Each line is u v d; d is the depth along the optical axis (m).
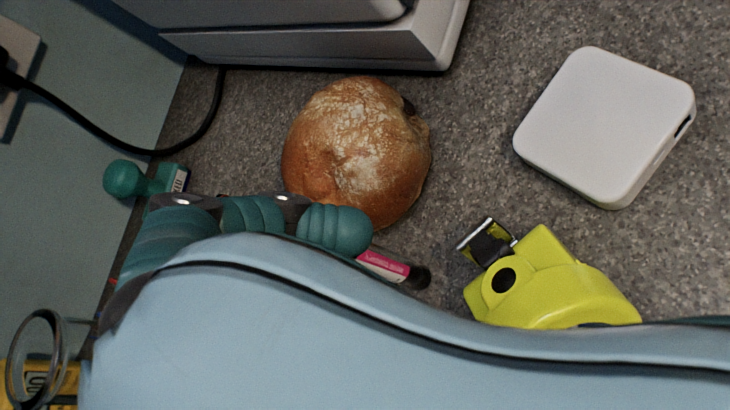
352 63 0.381
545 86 0.318
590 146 0.275
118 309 0.059
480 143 0.331
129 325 0.054
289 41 0.378
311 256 0.055
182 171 0.471
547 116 0.293
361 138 0.312
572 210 0.290
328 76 0.419
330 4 0.305
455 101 0.349
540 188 0.303
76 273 0.490
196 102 0.506
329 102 0.328
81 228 0.486
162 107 0.527
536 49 0.327
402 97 0.352
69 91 0.458
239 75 0.481
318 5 0.311
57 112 0.454
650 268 0.263
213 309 0.050
